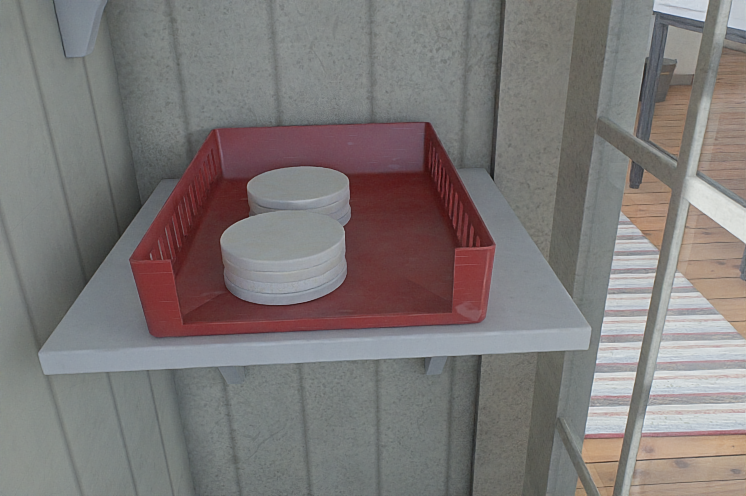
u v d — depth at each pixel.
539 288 0.524
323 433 0.974
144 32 0.714
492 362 0.908
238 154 0.757
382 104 0.763
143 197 0.797
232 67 0.735
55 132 0.568
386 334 0.468
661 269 0.507
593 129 0.628
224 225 0.644
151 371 0.815
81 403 0.600
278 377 0.925
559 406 0.772
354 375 0.930
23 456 0.491
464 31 0.732
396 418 0.968
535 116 0.758
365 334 0.468
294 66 0.739
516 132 0.765
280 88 0.748
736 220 0.408
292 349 0.464
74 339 0.470
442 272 0.544
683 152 0.467
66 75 0.596
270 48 0.729
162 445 0.850
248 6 0.708
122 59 0.726
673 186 0.483
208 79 0.740
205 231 0.631
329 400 0.947
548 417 0.808
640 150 0.535
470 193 0.722
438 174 0.681
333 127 0.751
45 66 0.554
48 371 0.462
